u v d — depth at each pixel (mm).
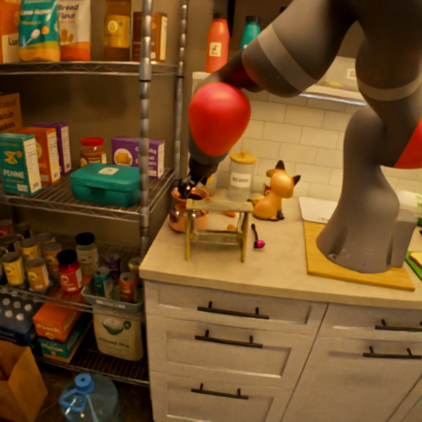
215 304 839
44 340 1229
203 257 842
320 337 846
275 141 1208
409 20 365
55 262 1199
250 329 857
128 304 1044
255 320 839
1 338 1289
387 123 631
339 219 838
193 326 874
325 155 1209
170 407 1098
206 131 614
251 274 791
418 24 369
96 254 1229
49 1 743
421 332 813
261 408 1041
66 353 1251
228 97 576
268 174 1152
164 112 1214
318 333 840
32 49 770
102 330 1274
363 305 782
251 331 859
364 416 1023
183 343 923
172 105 1199
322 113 1140
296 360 897
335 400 987
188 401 1065
